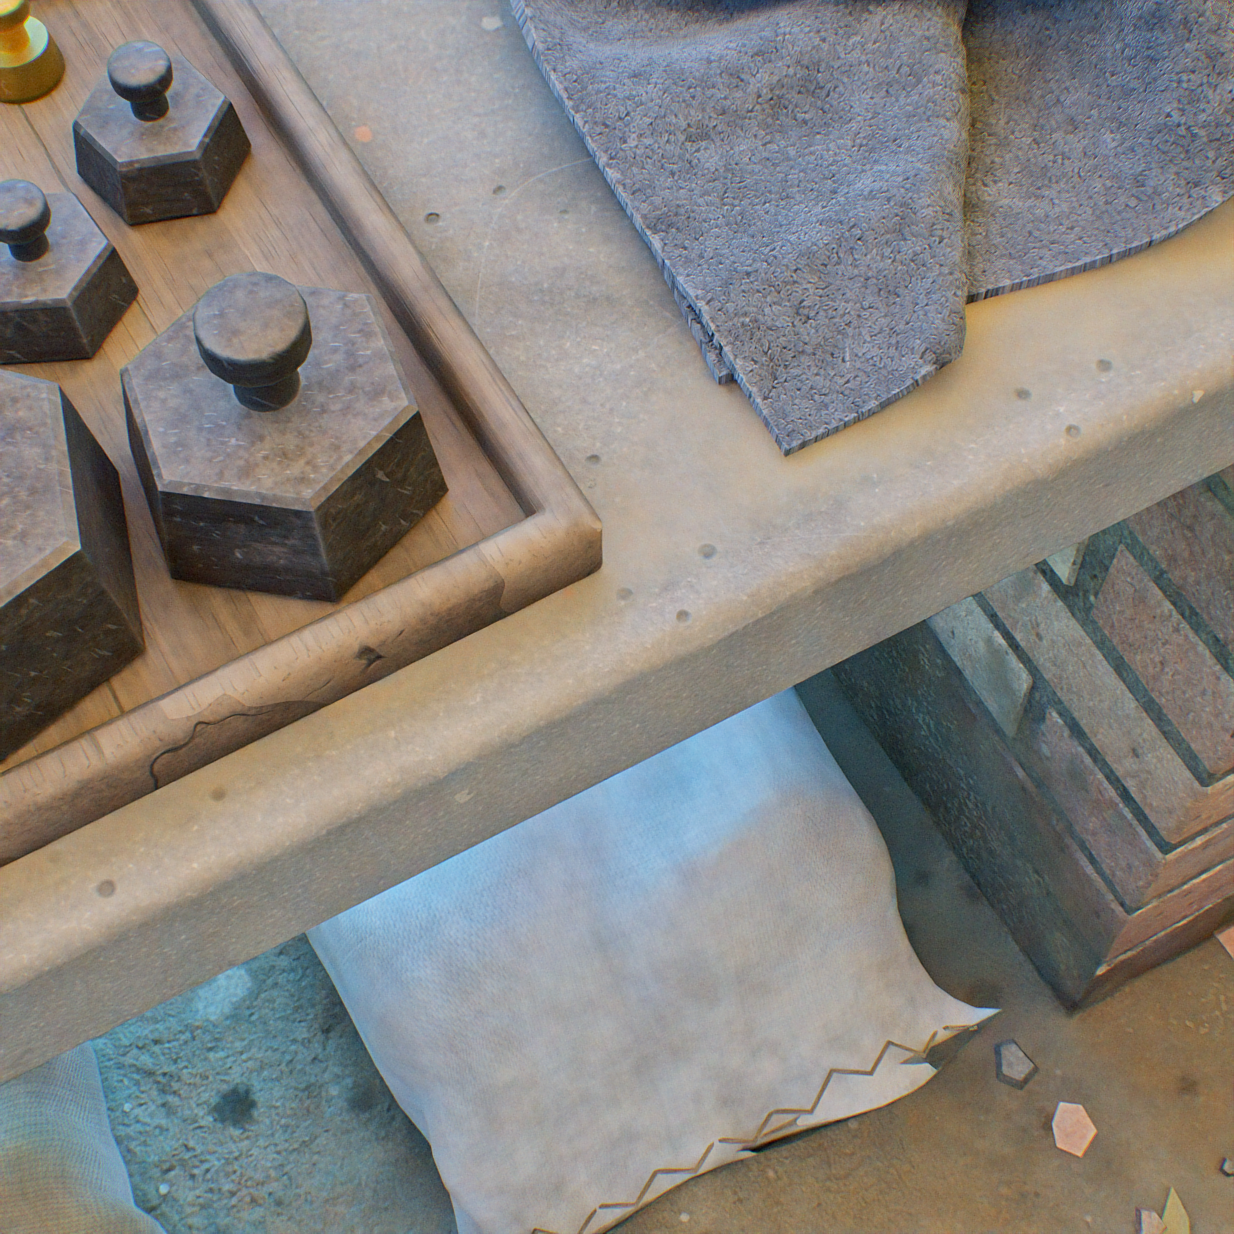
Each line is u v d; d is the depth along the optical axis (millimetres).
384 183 548
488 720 470
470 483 492
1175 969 1318
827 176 531
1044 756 1159
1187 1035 1297
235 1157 1261
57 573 431
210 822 457
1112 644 1026
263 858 458
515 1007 1124
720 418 510
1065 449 508
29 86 548
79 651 451
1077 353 520
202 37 564
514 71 568
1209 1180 1252
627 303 528
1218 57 526
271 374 439
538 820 1132
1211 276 531
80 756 441
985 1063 1288
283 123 534
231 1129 1270
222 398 460
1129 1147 1262
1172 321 525
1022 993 1311
